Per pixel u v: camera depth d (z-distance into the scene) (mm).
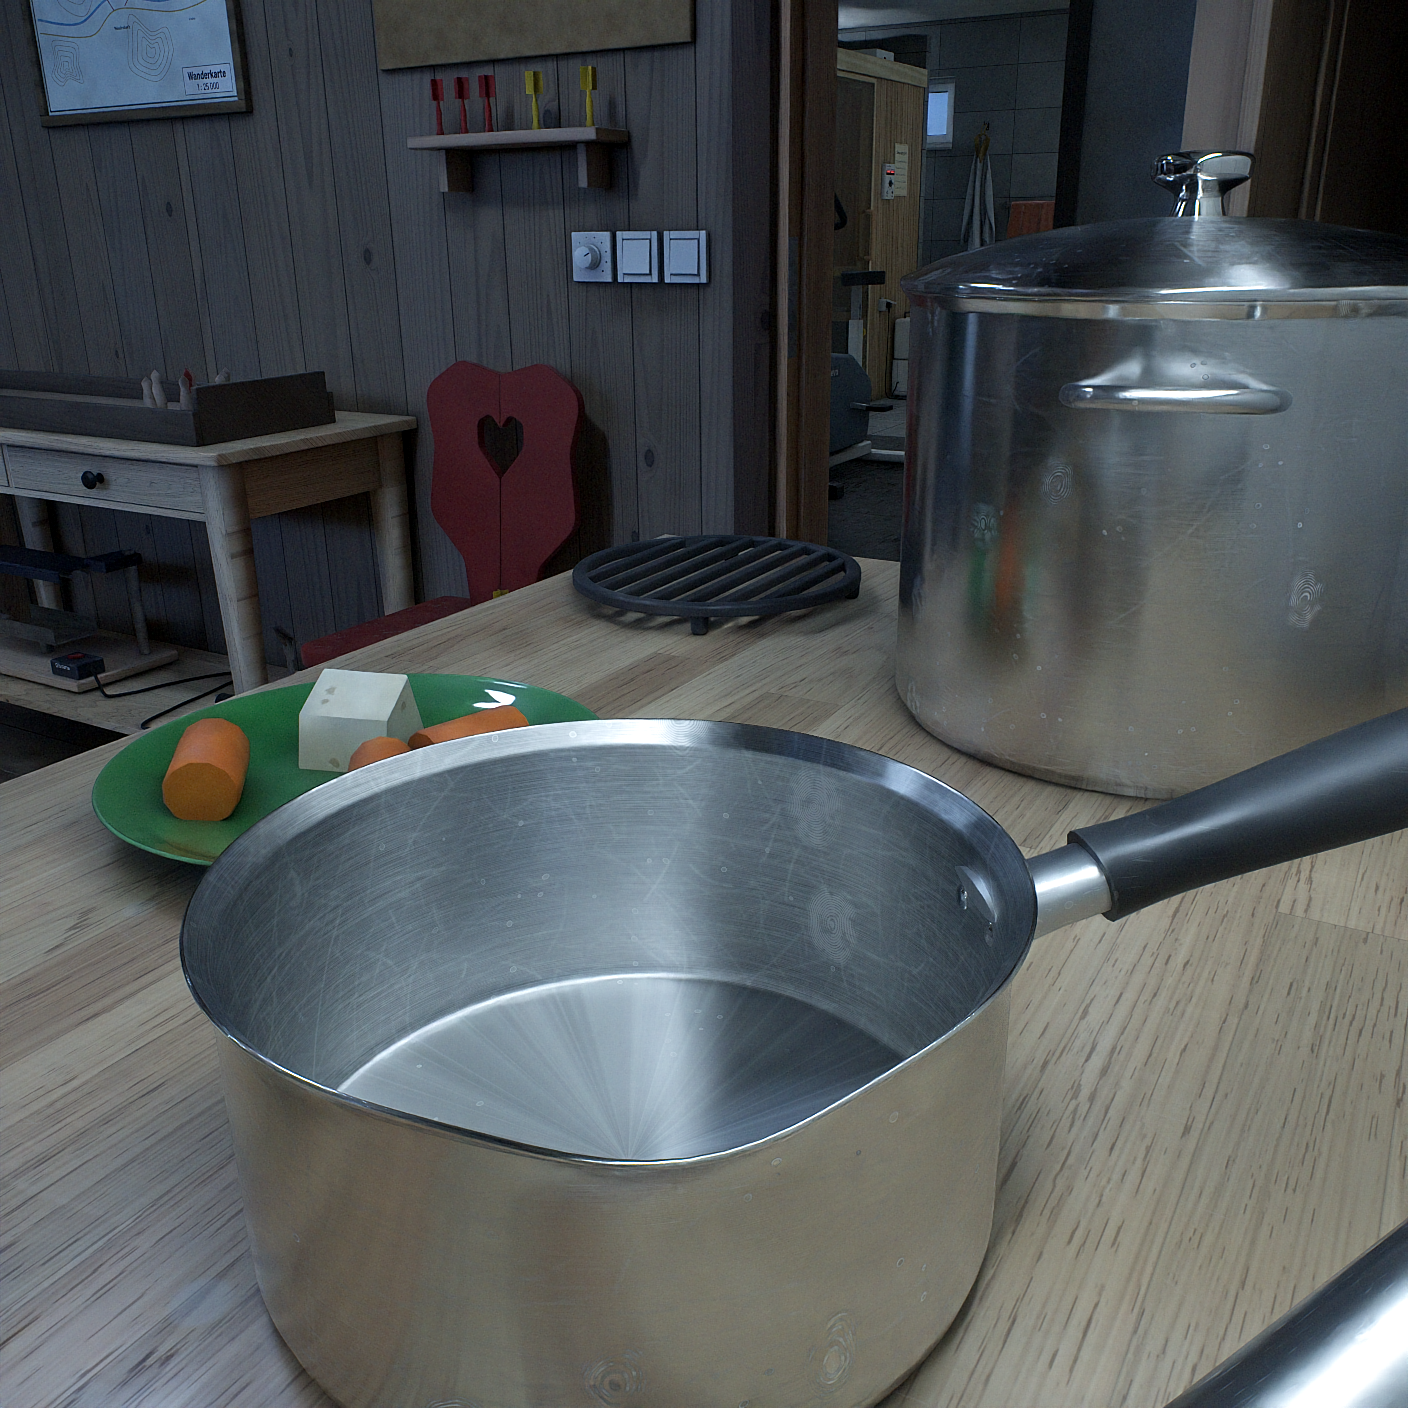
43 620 3040
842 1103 208
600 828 377
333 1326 242
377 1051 357
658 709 626
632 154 2172
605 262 2249
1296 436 462
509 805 367
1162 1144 327
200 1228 303
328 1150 224
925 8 9055
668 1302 221
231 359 2794
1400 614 502
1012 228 9673
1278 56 874
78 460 2424
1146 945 417
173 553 3090
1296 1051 363
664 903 386
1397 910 436
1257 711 498
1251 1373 149
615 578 791
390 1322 231
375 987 353
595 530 2447
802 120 2064
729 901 382
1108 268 470
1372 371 458
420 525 2666
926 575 565
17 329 3128
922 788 330
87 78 2742
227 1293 285
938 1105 237
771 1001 380
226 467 2231
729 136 2078
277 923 312
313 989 330
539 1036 365
